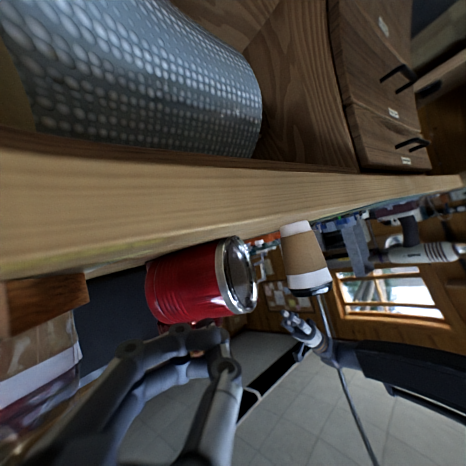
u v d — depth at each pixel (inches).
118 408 5.85
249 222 6.72
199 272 9.99
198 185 5.64
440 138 87.39
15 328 5.33
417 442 70.53
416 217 84.63
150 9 11.79
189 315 10.66
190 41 13.09
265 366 112.75
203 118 13.79
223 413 5.18
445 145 86.86
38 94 9.27
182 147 13.79
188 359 7.19
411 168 27.61
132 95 10.97
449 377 22.17
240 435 78.73
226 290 9.52
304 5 20.48
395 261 36.65
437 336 95.46
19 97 9.01
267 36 22.80
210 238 9.27
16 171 3.59
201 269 9.99
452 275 89.80
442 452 69.38
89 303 17.93
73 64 9.57
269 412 84.06
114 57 10.32
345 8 20.24
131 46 10.74
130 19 10.87
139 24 11.11
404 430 72.73
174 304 10.46
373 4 25.11
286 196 7.99
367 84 22.33
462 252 82.10
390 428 73.06
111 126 10.90
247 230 10.40
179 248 10.54
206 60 13.57
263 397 91.31
